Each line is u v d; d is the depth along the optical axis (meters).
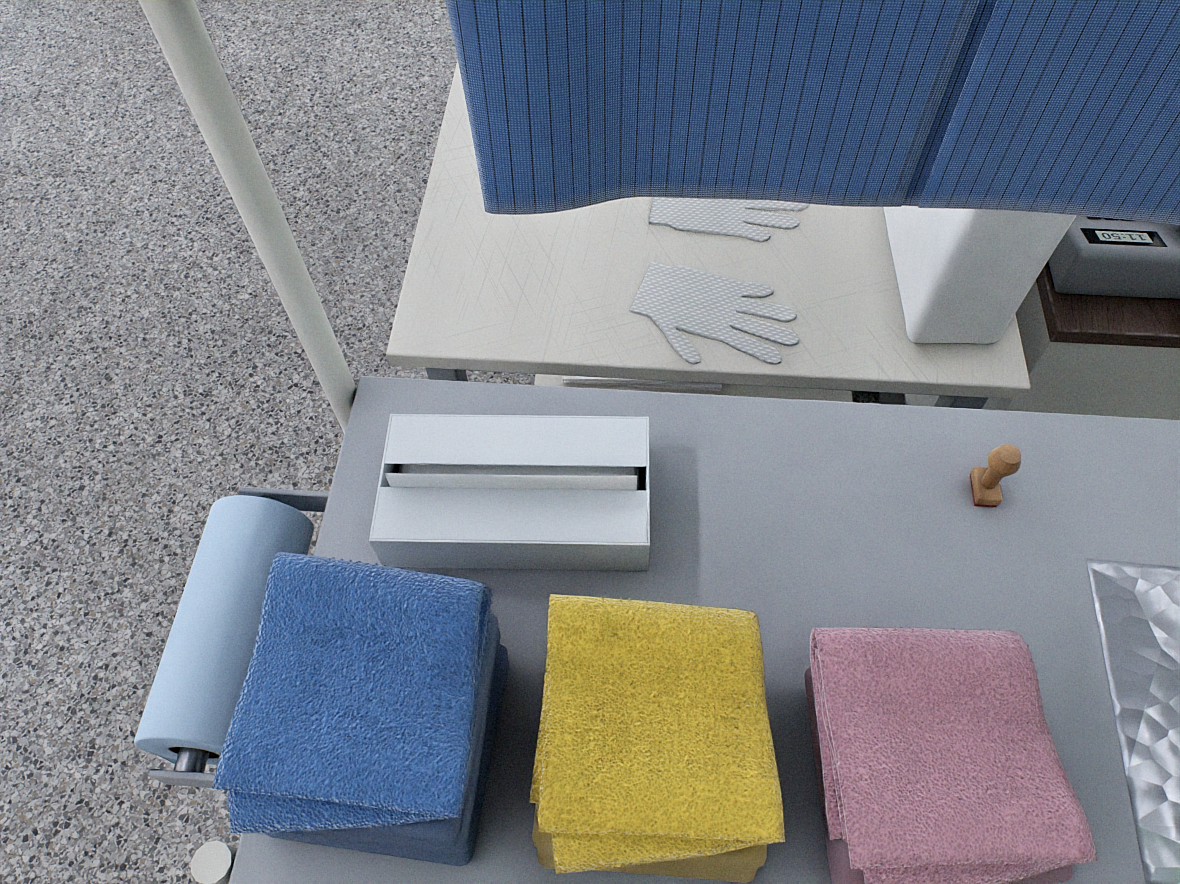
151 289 2.144
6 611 1.730
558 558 0.724
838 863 0.589
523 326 1.104
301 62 2.574
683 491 0.779
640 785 0.573
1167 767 0.656
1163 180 0.529
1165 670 0.692
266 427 1.937
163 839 1.516
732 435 0.808
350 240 2.215
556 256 1.162
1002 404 1.269
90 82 2.543
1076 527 0.756
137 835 1.520
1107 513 0.762
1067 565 0.738
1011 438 0.802
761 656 0.610
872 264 1.147
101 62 2.588
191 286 2.146
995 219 0.908
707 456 0.797
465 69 0.490
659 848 0.566
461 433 0.754
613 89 0.502
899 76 0.487
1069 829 0.569
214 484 1.867
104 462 1.898
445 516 0.714
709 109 0.514
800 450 0.799
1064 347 1.135
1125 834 0.633
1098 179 0.534
